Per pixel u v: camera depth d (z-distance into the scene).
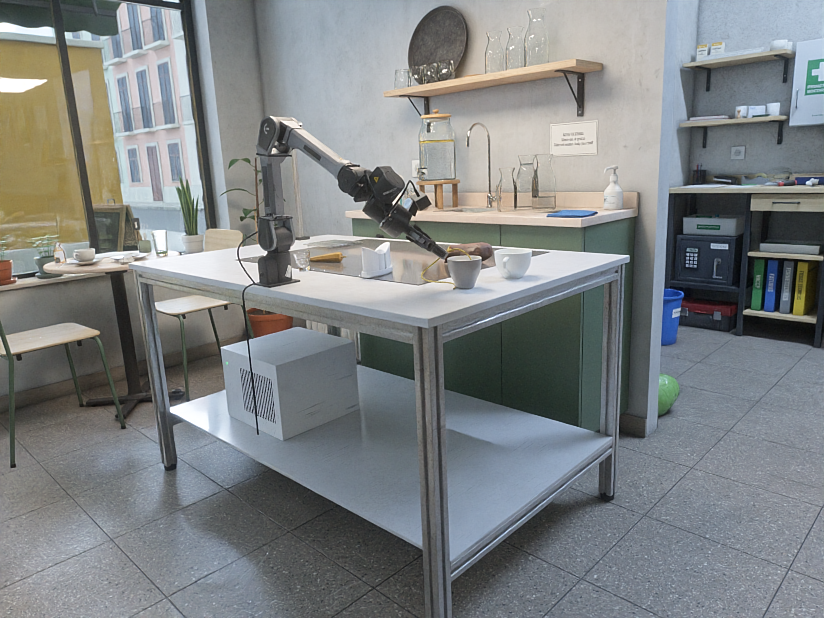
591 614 1.515
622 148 2.294
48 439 2.695
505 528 1.536
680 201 4.089
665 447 2.358
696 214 4.058
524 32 2.488
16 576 1.765
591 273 1.682
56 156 5.455
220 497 2.145
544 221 2.097
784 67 3.629
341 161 1.441
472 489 1.675
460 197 2.861
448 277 1.619
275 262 1.621
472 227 2.359
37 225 5.417
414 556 1.772
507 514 1.549
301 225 2.668
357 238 2.627
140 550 1.861
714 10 3.839
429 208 2.777
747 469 2.168
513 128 2.612
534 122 2.535
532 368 2.287
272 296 1.575
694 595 1.564
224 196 3.789
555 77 2.430
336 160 1.447
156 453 2.509
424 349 1.240
